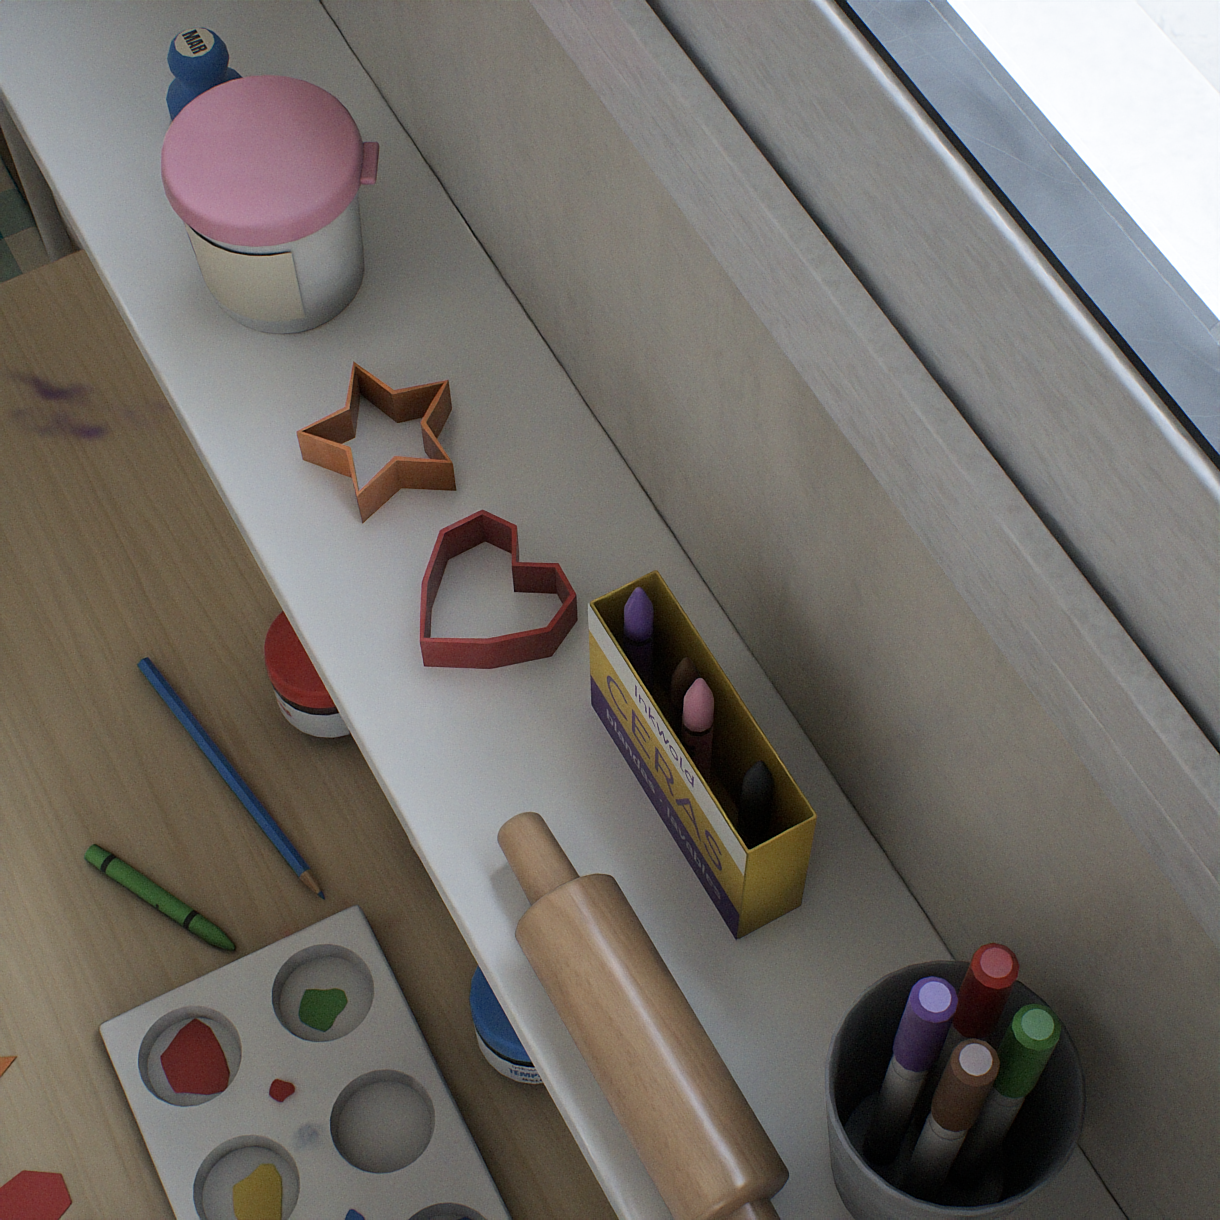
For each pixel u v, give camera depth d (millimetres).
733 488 687
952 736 608
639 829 714
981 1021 565
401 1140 984
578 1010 654
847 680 669
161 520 1148
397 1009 1003
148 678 1097
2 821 1065
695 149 577
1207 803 474
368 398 795
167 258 829
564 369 804
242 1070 990
